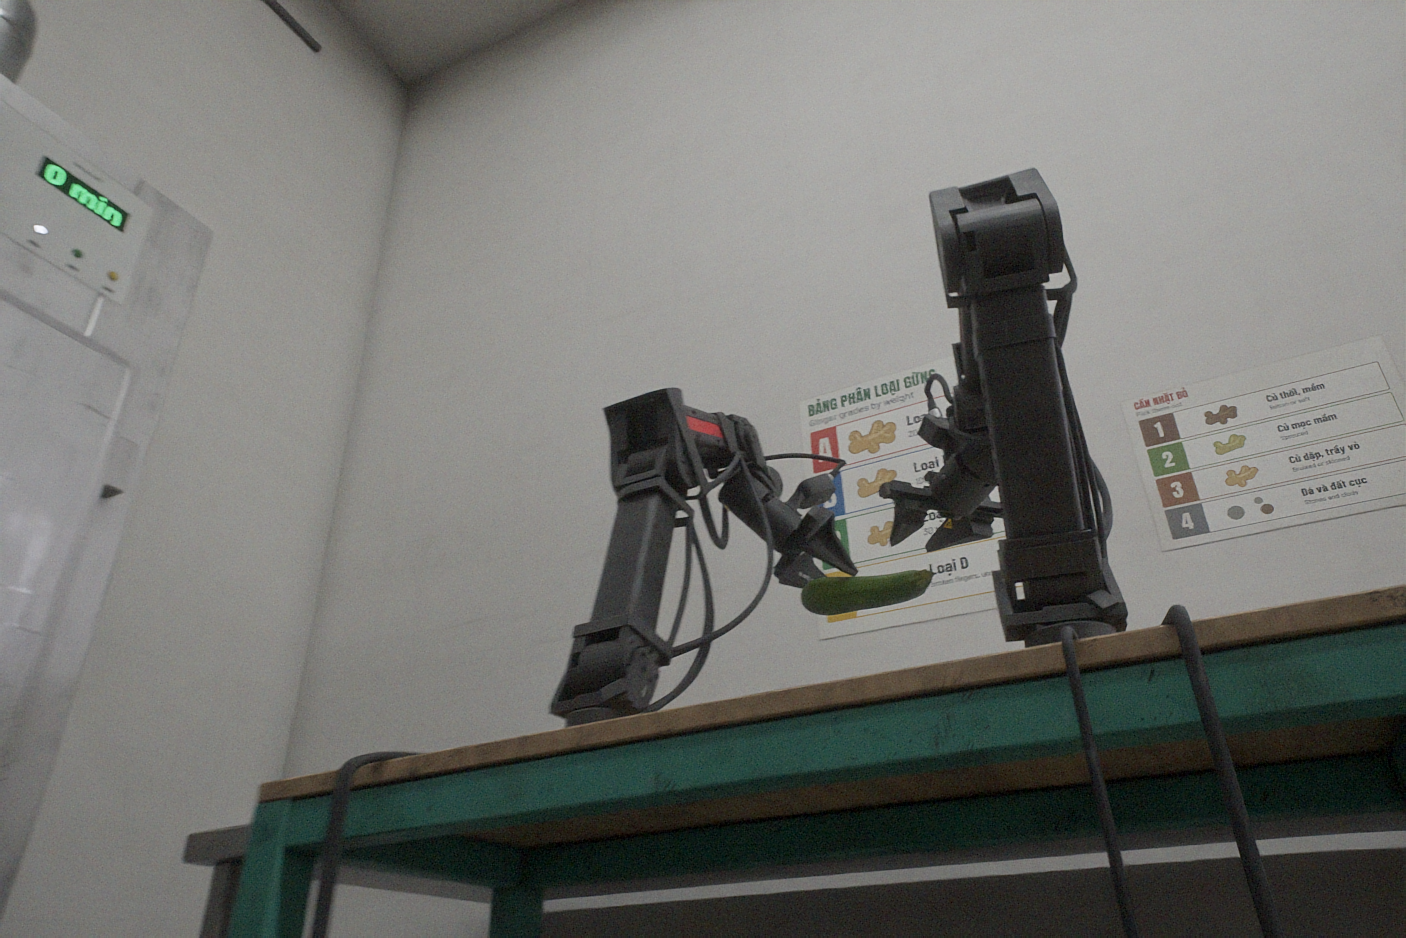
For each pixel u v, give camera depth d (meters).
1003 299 0.723
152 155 2.443
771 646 1.876
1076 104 2.102
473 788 0.672
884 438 1.960
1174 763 0.713
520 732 2.066
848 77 2.474
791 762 0.570
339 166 3.078
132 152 2.392
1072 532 0.700
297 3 3.091
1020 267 0.728
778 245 2.335
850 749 0.556
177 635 2.181
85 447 1.297
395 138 3.383
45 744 1.215
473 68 3.379
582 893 1.747
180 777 2.106
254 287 2.636
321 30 3.165
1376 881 1.315
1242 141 1.880
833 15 2.605
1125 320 1.830
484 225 2.945
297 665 2.455
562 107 3.021
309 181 2.936
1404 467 1.509
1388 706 0.459
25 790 1.184
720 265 2.399
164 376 1.497
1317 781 0.695
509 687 2.133
